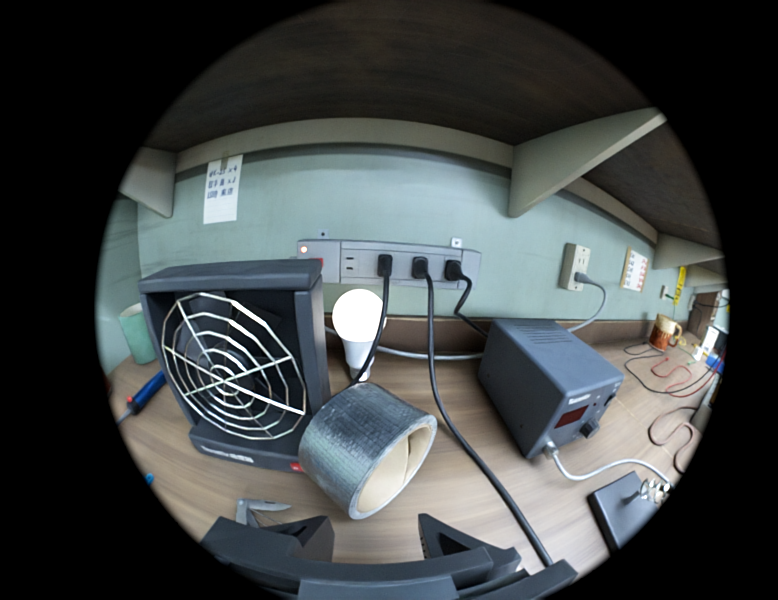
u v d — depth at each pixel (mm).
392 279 306
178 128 117
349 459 102
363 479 95
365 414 123
